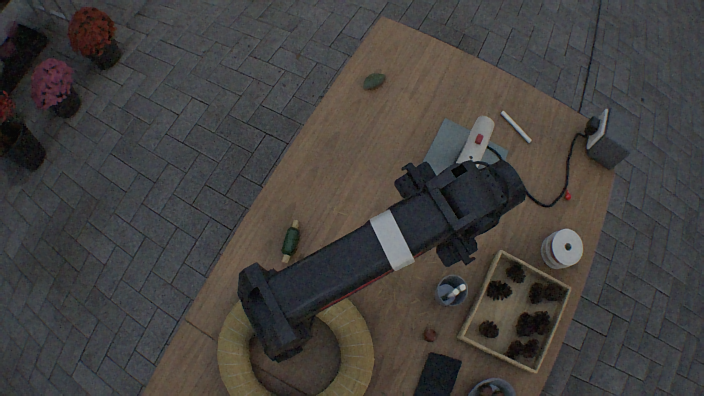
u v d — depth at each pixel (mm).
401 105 1003
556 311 829
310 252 888
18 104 1984
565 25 2133
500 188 494
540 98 1017
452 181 438
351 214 915
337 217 913
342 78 1029
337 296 415
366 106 1002
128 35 2108
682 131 1916
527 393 783
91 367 1522
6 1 1728
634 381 1483
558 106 1010
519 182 502
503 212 508
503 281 859
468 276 870
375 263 421
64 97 1750
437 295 808
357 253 424
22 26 2122
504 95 1017
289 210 918
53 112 1951
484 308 841
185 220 1746
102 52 1843
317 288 415
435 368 797
